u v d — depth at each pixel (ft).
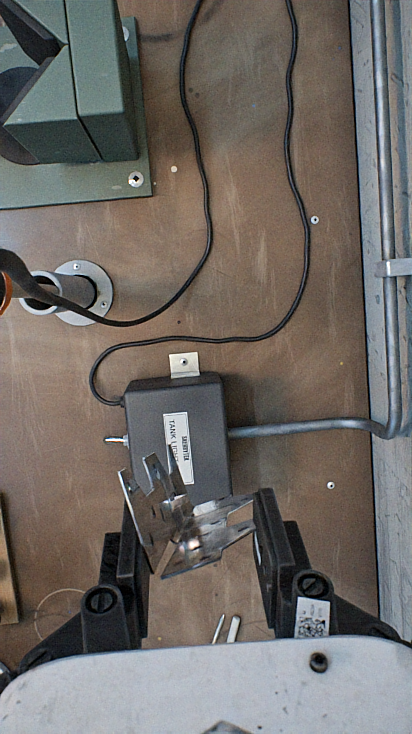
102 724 0.349
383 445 1.824
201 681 0.373
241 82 1.735
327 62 1.738
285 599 0.516
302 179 1.785
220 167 1.768
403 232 1.502
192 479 1.652
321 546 1.966
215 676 0.376
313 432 1.906
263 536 0.573
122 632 0.467
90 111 1.264
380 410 1.820
